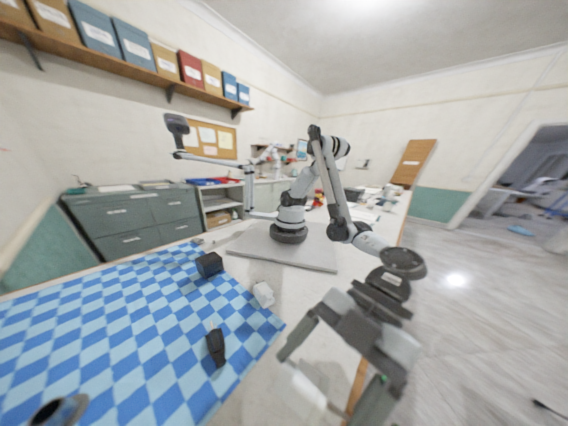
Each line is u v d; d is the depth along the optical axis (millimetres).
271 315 311
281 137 2867
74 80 1126
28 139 1088
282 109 2622
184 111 1665
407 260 189
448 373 789
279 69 2271
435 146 2462
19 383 204
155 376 217
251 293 360
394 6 1327
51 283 357
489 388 743
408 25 1497
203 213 1795
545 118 1816
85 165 1320
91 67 1155
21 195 676
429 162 2566
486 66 1944
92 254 1240
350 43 1761
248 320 299
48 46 946
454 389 733
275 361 241
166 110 1556
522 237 2515
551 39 1565
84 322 280
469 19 1404
